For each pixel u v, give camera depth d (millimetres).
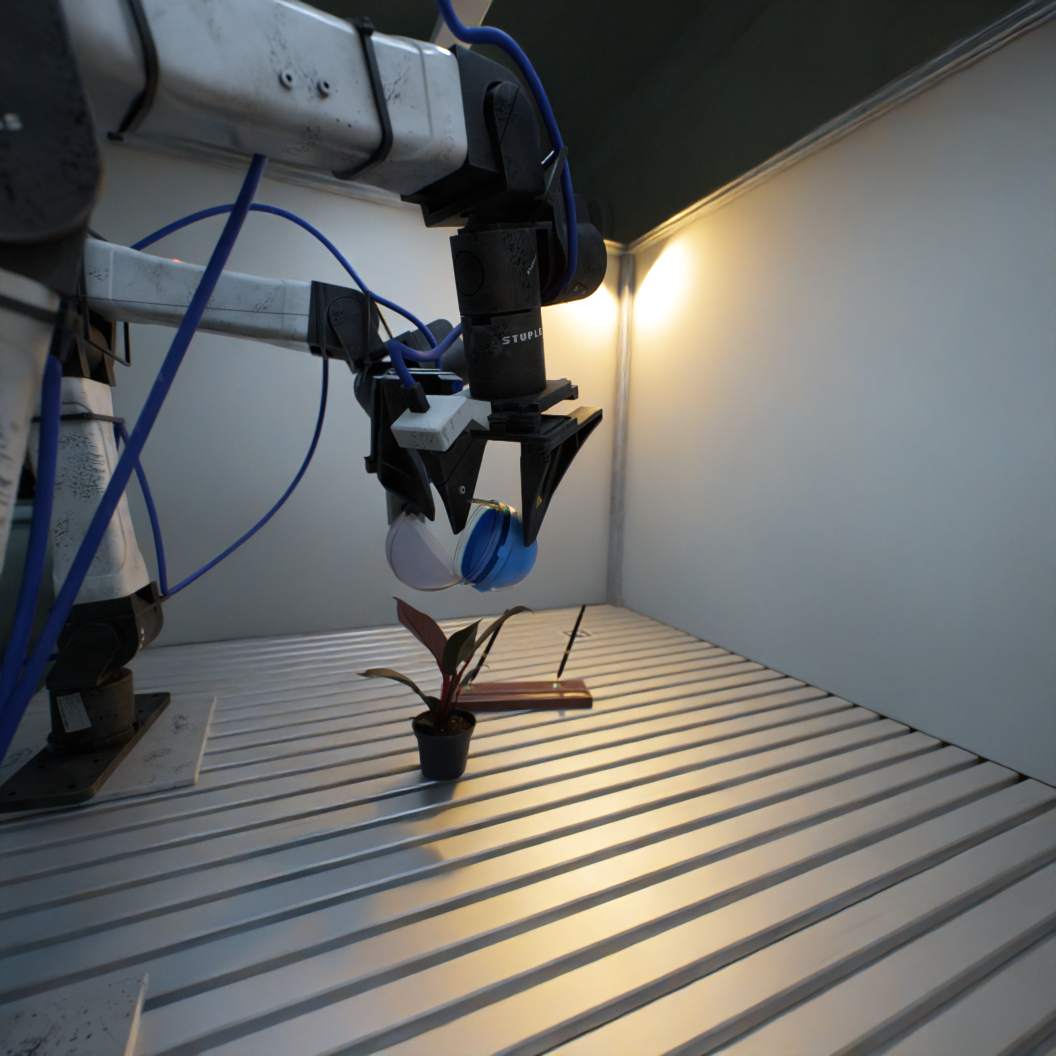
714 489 895
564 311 1046
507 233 334
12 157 163
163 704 598
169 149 749
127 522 511
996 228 541
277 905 352
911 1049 273
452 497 412
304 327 507
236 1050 265
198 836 416
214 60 216
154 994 292
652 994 306
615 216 2243
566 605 1120
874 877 390
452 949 326
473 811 452
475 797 474
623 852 419
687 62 1777
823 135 685
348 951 320
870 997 300
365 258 887
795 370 752
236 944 323
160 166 762
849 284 679
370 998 292
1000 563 544
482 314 365
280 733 573
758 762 540
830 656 714
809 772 524
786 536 771
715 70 1692
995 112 539
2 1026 265
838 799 482
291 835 418
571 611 1092
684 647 885
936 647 598
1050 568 509
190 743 532
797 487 753
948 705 589
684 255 947
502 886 376
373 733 578
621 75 1887
